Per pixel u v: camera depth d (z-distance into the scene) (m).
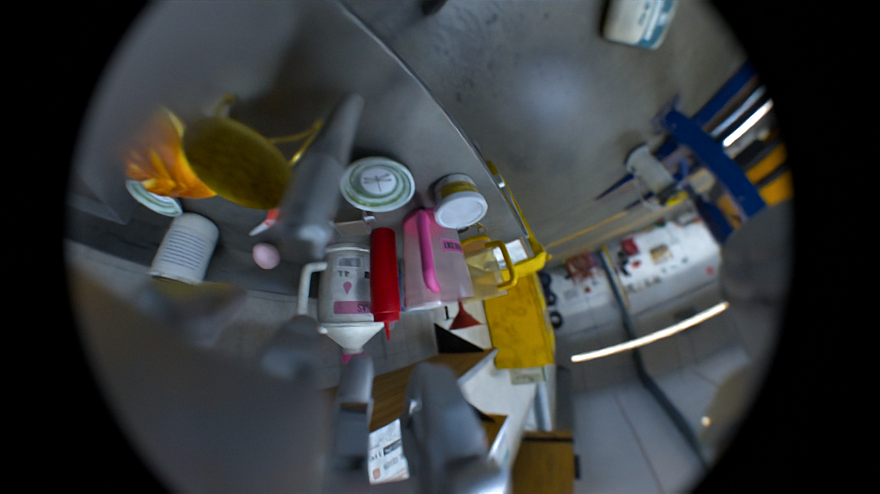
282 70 0.082
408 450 0.074
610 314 5.633
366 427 0.077
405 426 0.090
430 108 0.144
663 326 3.712
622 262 5.458
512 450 0.845
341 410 0.079
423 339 0.749
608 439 2.194
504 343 1.206
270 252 0.291
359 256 0.356
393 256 0.310
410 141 0.176
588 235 3.628
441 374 0.069
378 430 0.185
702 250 3.017
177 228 0.135
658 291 4.316
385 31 0.477
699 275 3.007
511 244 0.512
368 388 0.093
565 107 0.842
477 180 0.247
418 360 0.668
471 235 0.420
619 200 2.115
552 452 0.839
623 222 3.258
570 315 6.937
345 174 0.173
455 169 0.223
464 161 0.212
